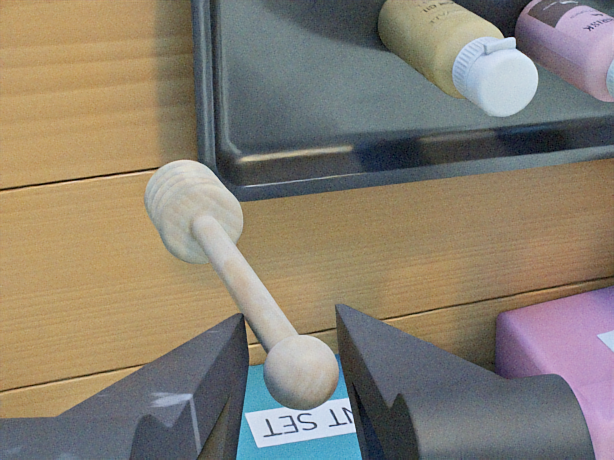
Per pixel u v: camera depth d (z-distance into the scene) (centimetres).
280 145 51.5
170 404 13.4
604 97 46.8
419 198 56.1
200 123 46.8
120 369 55.6
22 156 48.1
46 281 51.5
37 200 49.3
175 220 22.4
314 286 56.8
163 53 47.8
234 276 18.9
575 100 55.8
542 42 49.7
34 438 11.1
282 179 49.8
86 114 48.0
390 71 51.5
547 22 49.5
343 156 52.1
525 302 62.2
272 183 49.5
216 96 49.0
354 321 16.7
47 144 48.2
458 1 50.8
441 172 52.2
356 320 16.8
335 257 56.3
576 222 60.4
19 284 51.1
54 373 54.2
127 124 48.9
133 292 53.4
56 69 46.6
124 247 52.0
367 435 15.6
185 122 49.8
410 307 59.6
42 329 52.8
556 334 59.2
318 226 55.0
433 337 61.2
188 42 47.9
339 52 50.1
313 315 57.7
